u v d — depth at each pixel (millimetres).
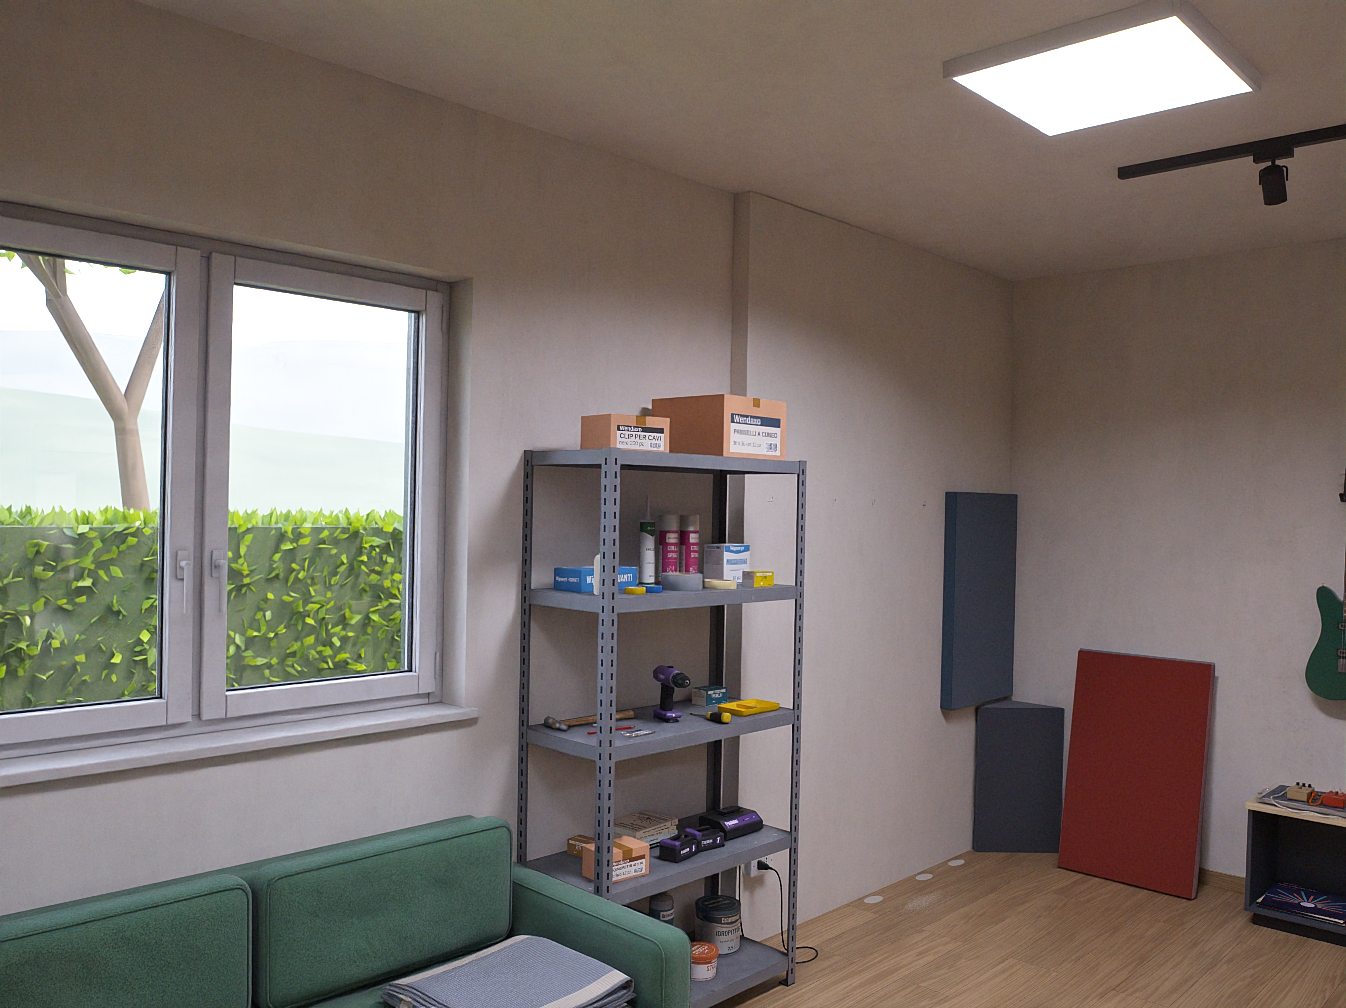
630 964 2639
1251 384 4597
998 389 5283
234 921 2381
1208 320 4726
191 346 2670
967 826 5131
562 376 3410
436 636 3199
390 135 2957
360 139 2892
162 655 2663
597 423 3216
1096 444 5080
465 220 3139
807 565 4199
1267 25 2471
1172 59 2587
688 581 3359
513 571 3283
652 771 3720
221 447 2729
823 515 4269
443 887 2766
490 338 3210
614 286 3563
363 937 2602
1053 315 5239
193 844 2596
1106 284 5054
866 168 3645
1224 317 4679
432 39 2675
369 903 2618
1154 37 2469
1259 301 4577
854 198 4006
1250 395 4600
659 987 2582
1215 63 2599
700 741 3309
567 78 2916
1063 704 5174
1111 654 4893
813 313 4206
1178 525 4808
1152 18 2372
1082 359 5133
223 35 2618
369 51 2751
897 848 4693
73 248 2469
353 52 2758
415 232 3020
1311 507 4425
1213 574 4698
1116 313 5019
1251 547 4589
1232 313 4655
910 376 4710
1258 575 4567
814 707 4245
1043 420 5269
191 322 2669
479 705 3199
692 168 3688
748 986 3491
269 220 2714
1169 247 4608
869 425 4489
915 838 4798
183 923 2293
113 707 2548
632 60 2788
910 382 4711
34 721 2423
